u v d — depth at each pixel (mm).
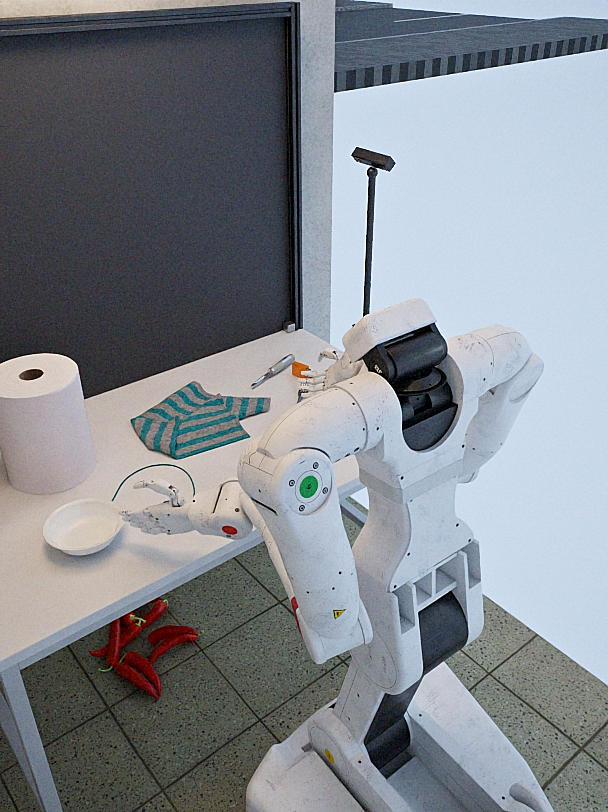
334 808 1443
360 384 1007
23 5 1561
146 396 2011
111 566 1468
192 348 2154
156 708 2060
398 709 1457
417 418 1072
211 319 2153
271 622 2314
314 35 2040
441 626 1224
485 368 1103
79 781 1886
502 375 1139
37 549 1510
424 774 1542
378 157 1769
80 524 1560
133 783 1881
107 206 1812
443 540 1177
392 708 1418
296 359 2186
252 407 1934
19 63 1562
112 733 1997
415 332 1078
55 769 1914
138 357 2051
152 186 1864
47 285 1801
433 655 1215
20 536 1543
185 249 2000
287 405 1970
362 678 1366
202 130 1885
